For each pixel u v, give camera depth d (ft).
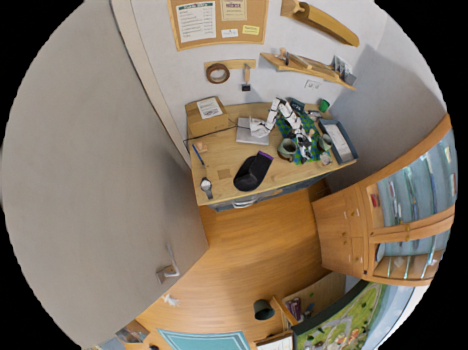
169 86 1.799
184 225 2.572
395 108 0.804
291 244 4.170
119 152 1.001
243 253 4.135
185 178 3.890
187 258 2.014
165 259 1.307
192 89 2.032
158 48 1.011
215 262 4.020
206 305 3.285
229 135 2.324
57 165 0.242
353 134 2.797
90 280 0.229
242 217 4.573
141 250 0.942
